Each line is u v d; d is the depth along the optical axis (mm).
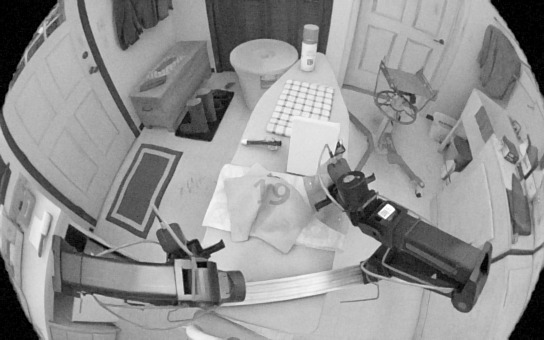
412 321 1260
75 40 841
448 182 1667
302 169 752
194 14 1776
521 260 535
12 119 479
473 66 1348
